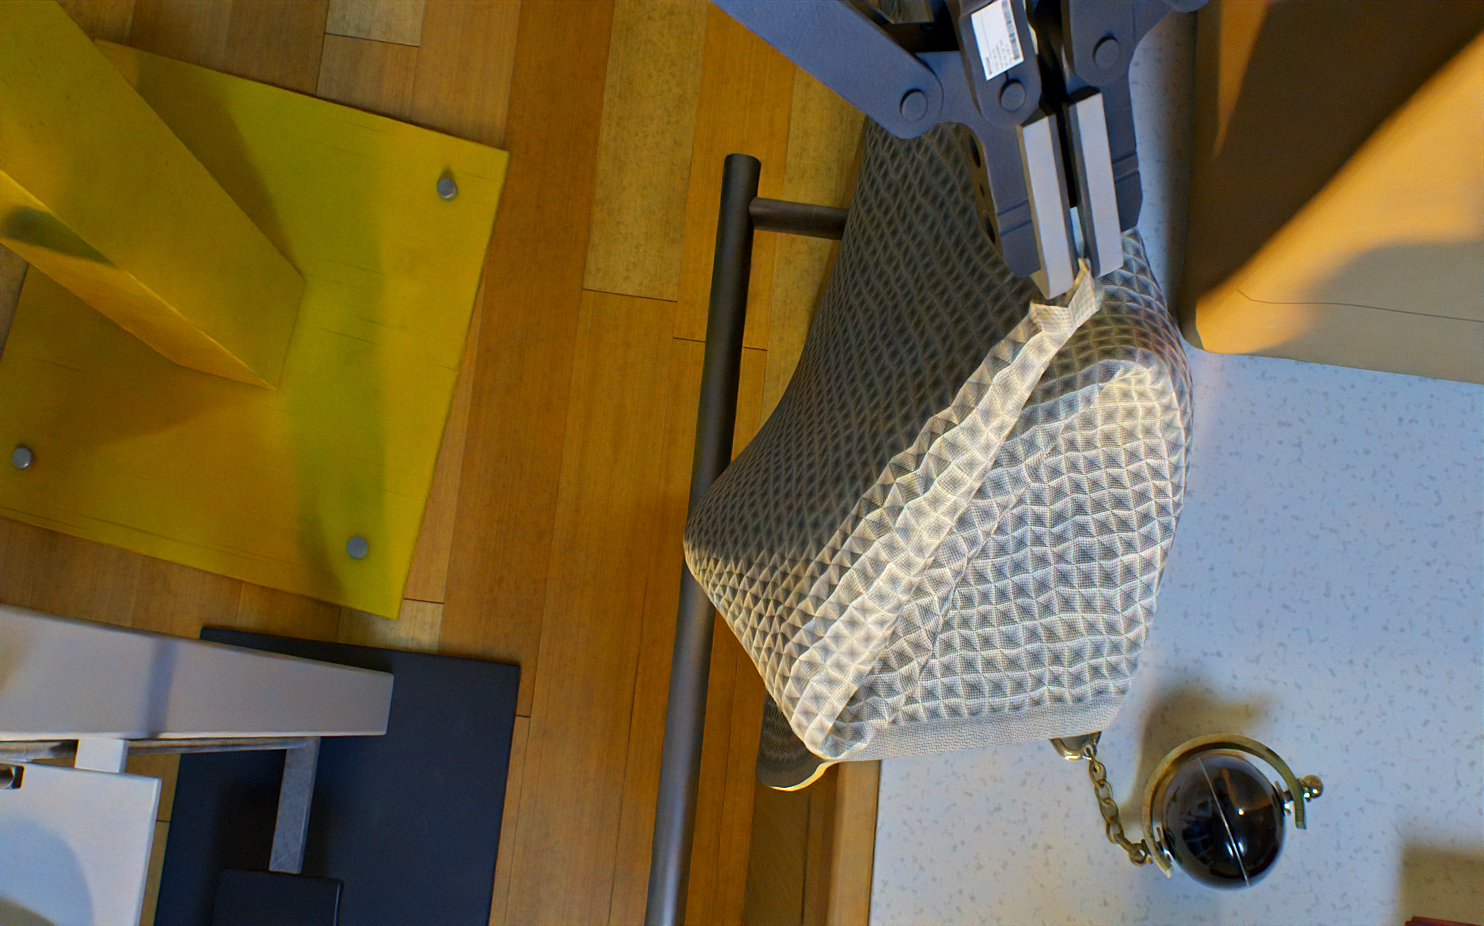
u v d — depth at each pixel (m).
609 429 1.374
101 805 0.719
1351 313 0.377
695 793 0.563
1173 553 0.410
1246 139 0.399
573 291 1.394
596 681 1.337
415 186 1.388
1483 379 0.409
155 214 1.031
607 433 1.373
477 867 1.296
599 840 1.315
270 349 1.312
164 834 1.304
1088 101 0.266
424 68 1.423
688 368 1.386
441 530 1.354
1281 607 0.408
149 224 1.025
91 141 0.921
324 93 1.416
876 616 0.354
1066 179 0.283
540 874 1.309
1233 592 0.409
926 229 0.376
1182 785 0.378
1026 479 0.376
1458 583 0.411
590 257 1.399
